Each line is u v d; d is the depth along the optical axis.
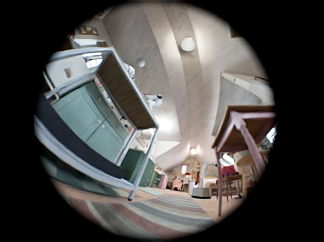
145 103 0.830
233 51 0.642
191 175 3.862
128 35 1.112
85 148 0.326
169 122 2.692
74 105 0.551
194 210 0.386
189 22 0.809
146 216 0.228
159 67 1.569
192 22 0.777
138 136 2.197
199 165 4.228
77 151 0.279
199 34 0.906
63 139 0.225
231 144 0.614
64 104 0.443
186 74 1.768
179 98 2.111
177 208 0.443
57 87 0.322
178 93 2.016
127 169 1.430
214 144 0.702
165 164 3.905
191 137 3.406
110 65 0.614
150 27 0.929
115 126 1.092
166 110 2.384
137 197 0.559
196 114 2.511
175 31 1.063
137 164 1.495
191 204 0.609
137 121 1.107
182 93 2.069
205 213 0.292
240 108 0.358
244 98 1.191
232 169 1.005
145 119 1.024
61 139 0.215
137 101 0.856
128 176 1.287
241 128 0.285
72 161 0.205
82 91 0.620
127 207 0.270
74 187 0.171
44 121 0.146
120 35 1.118
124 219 0.151
